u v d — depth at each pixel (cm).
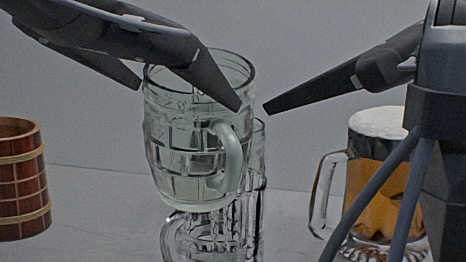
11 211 114.7
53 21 63.3
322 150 128.6
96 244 115.4
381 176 35.3
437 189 34.5
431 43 35.1
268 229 120.1
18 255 112.4
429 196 35.1
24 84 136.3
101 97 134.0
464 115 33.2
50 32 64.9
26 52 134.4
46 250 113.7
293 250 114.7
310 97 77.0
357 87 68.2
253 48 126.0
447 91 34.5
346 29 122.1
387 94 123.7
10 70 136.0
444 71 34.7
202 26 126.7
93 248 114.4
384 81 66.9
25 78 135.9
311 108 126.9
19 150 113.1
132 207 125.7
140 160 135.9
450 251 33.4
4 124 119.6
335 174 129.3
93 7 64.6
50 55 133.7
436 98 33.3
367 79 67.3
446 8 36.5
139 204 126.7
